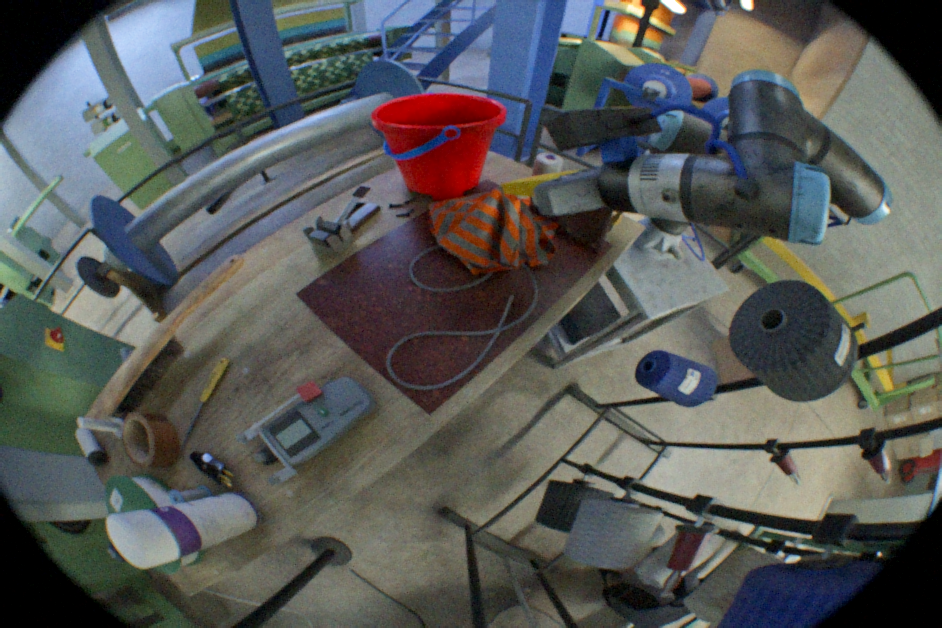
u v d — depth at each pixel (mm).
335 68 2056
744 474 875
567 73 2043
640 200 184
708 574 497
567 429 1029
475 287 403
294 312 373
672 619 264
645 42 1892
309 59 1780
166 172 1514
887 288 836
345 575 657
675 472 920
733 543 667
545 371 1143
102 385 477
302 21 1409
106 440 222
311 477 270
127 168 1216
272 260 416
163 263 1112
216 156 2010
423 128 308
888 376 714
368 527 797
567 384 1119
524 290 404
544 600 622
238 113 1786
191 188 972
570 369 1150
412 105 395
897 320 803
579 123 151
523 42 953
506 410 1062
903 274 388
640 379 494
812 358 172
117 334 1063
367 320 372
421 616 561
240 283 393
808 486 748
